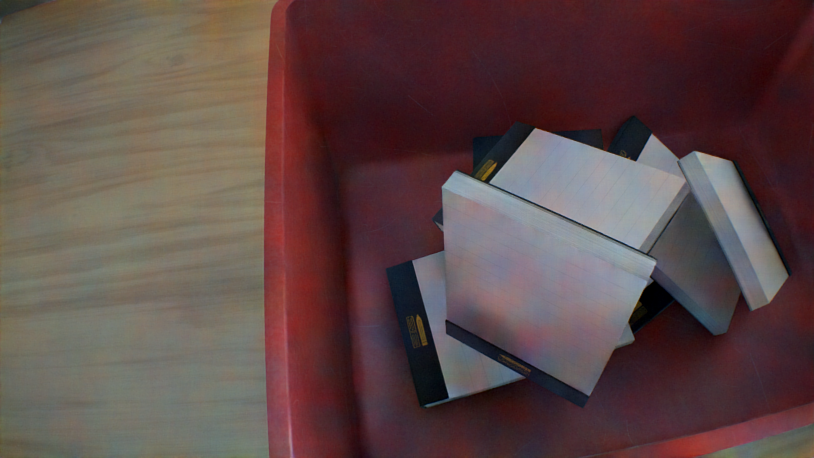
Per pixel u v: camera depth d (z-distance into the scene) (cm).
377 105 31.3
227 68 40.5
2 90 41.3
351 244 32.9
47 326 31.3
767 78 32.2
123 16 44.4
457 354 27.8
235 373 29.9
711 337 29.6
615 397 28.3
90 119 38.9
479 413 28.3
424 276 29.7
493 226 19.3
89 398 29.2
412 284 29.5
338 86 29.7
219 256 33.2
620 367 29.1
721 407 27.7
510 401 28.5
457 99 31.6
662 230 24.3
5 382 29.5
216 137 37.4
